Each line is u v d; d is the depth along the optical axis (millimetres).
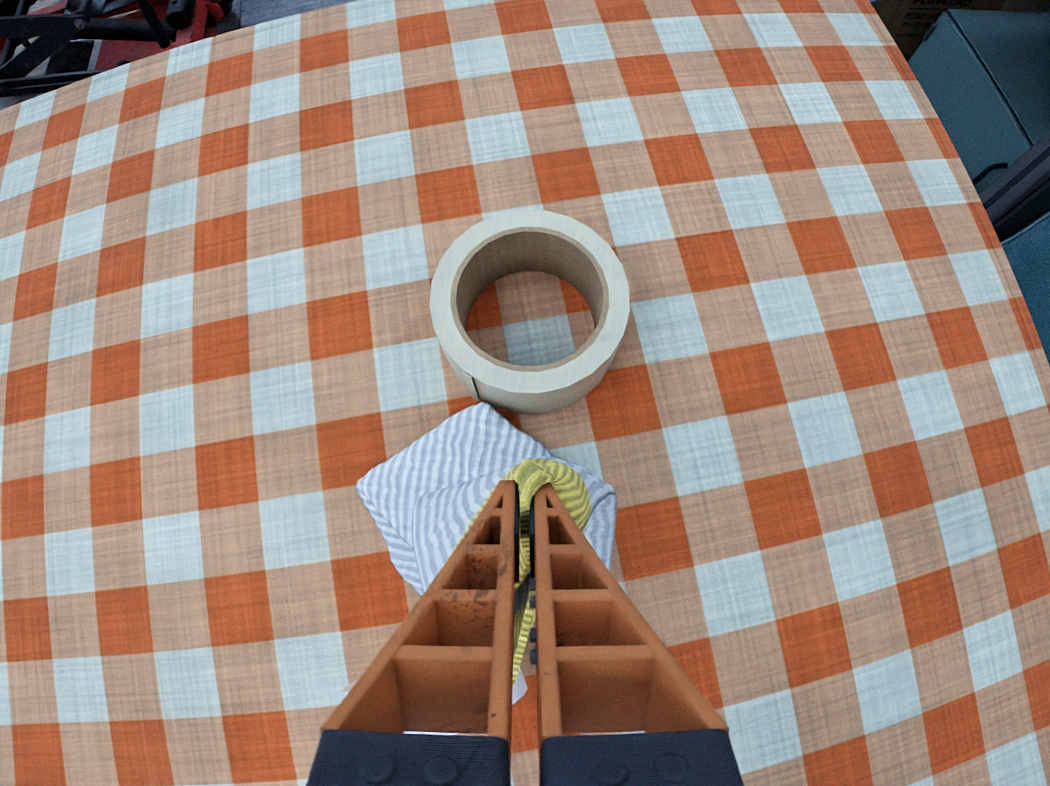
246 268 368
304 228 375
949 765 281
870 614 307
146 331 357
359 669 303
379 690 85
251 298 362
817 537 320
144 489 329
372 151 391
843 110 402
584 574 118
